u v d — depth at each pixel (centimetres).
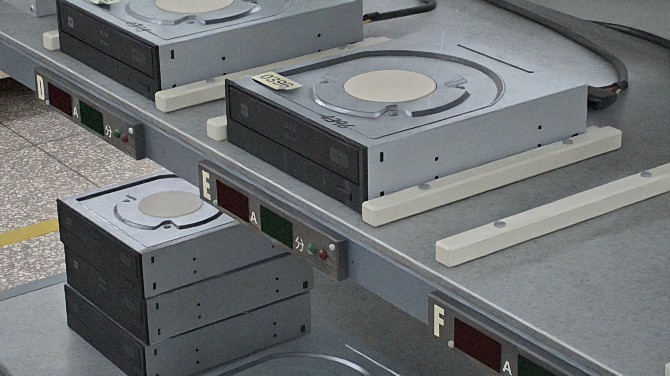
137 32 111.5
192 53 110.4
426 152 94.1
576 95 99.9
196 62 110.8
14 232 294.0
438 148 94.5
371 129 94.5
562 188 95.9
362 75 102.2
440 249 86.6
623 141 102.4
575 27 123.7
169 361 139.4
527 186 96.2
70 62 118.7
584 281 84.8
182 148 106.0
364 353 135.4
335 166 94.0
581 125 101.0
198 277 138.6
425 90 99.4
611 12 125.6
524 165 96.7
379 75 102.1
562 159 98.4
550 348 79.9
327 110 97.5
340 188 94.0
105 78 115.4
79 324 147.3
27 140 335.5
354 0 117.2
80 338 147.7
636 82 112.2
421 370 141.0
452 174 95.1
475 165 96.7
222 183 101.0
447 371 140.8
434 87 99.9
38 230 294.6
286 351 136.2
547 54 118.1
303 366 133.8
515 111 97.3
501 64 103.8
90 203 144.7
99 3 117.2
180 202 143.7
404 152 93.1
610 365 76.7
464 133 95.4
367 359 134.7
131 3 117.7
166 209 142.3
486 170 95.5
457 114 95.7
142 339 137.8
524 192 95.5
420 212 93.1
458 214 92.8
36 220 298.8
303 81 102.3
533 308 82.1
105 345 143.5
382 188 93.0
